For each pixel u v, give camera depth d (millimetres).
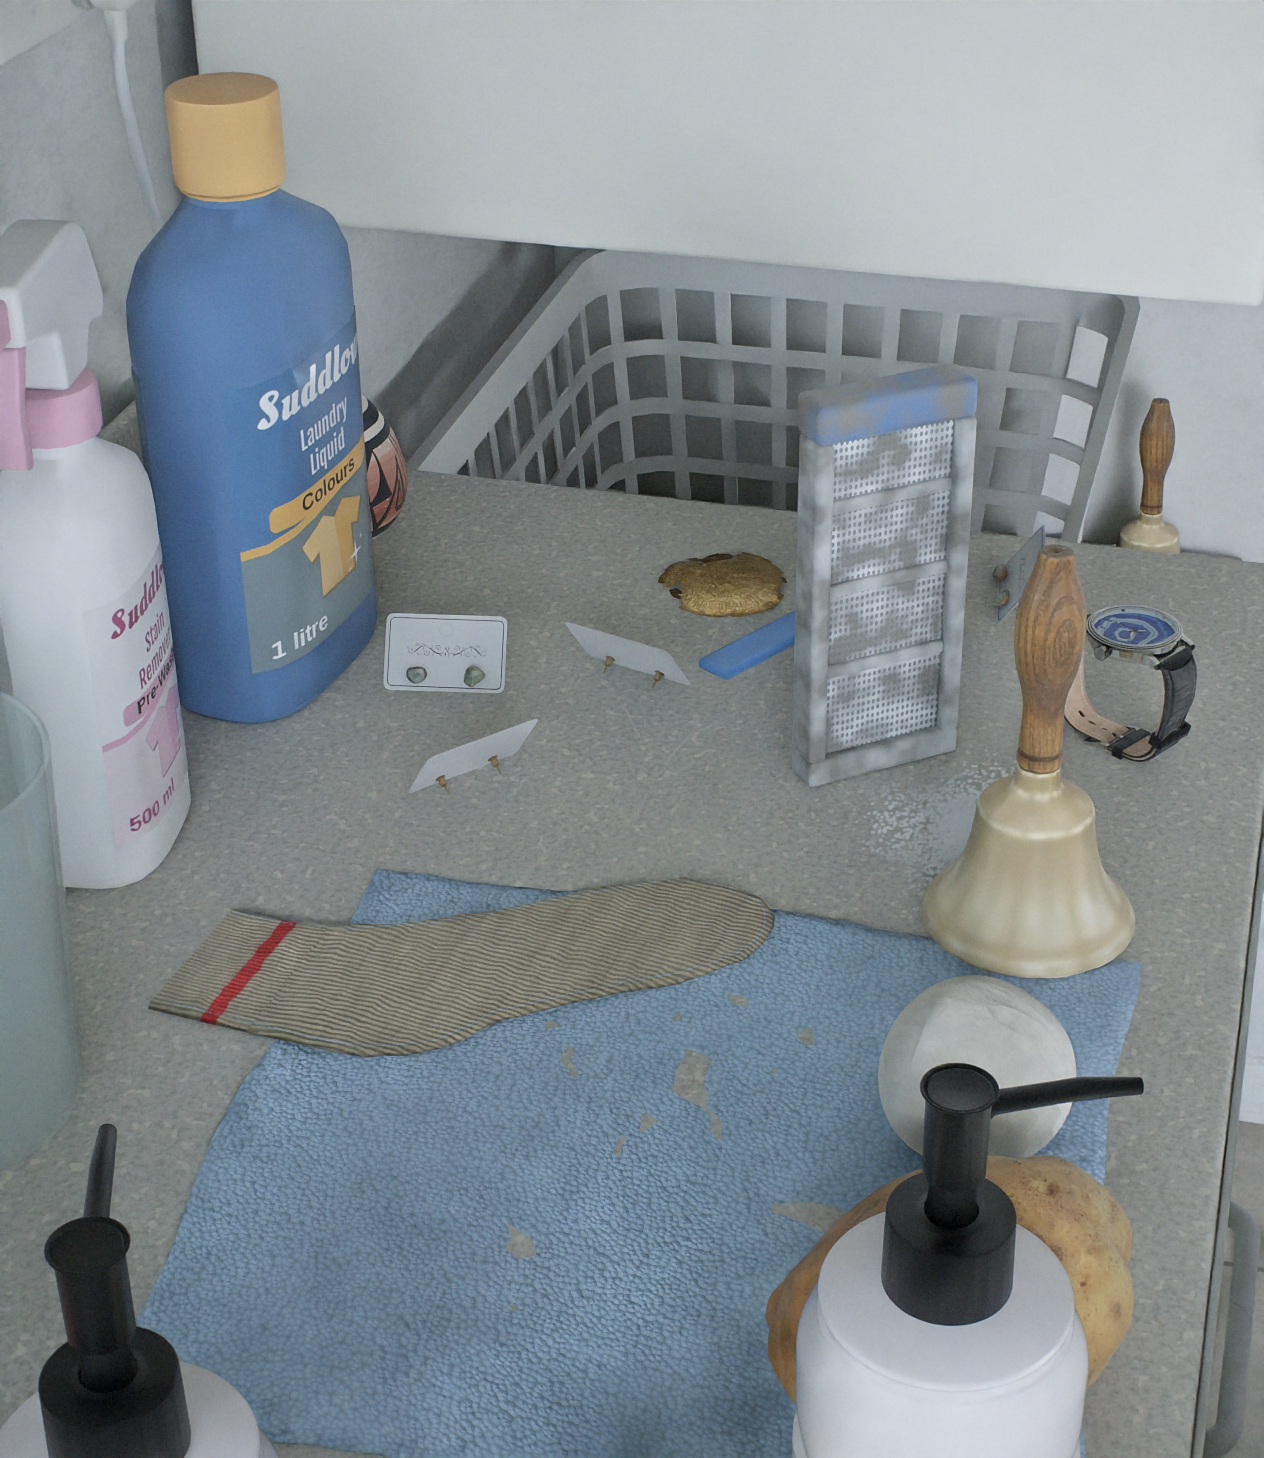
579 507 1303
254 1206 850
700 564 1241
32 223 922
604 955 964
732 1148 875
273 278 1032
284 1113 891
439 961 961
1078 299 1813
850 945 973
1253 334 1900
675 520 1289
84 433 938
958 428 1014
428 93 1263
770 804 1062
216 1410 606
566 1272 823
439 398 1789
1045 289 1817
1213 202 1188
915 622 1057
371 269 1626
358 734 1113
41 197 1193
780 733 1110
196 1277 822
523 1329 801
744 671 1157
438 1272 824
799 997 946
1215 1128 882
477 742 1056
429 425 1776
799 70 1208
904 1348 620
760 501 2081
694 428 2063
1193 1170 863
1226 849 1030
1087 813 954
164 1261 830
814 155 1227
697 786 1074
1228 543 1991
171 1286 820
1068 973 954
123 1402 576
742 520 1288
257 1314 807
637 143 1248
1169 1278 819
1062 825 946
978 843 963
